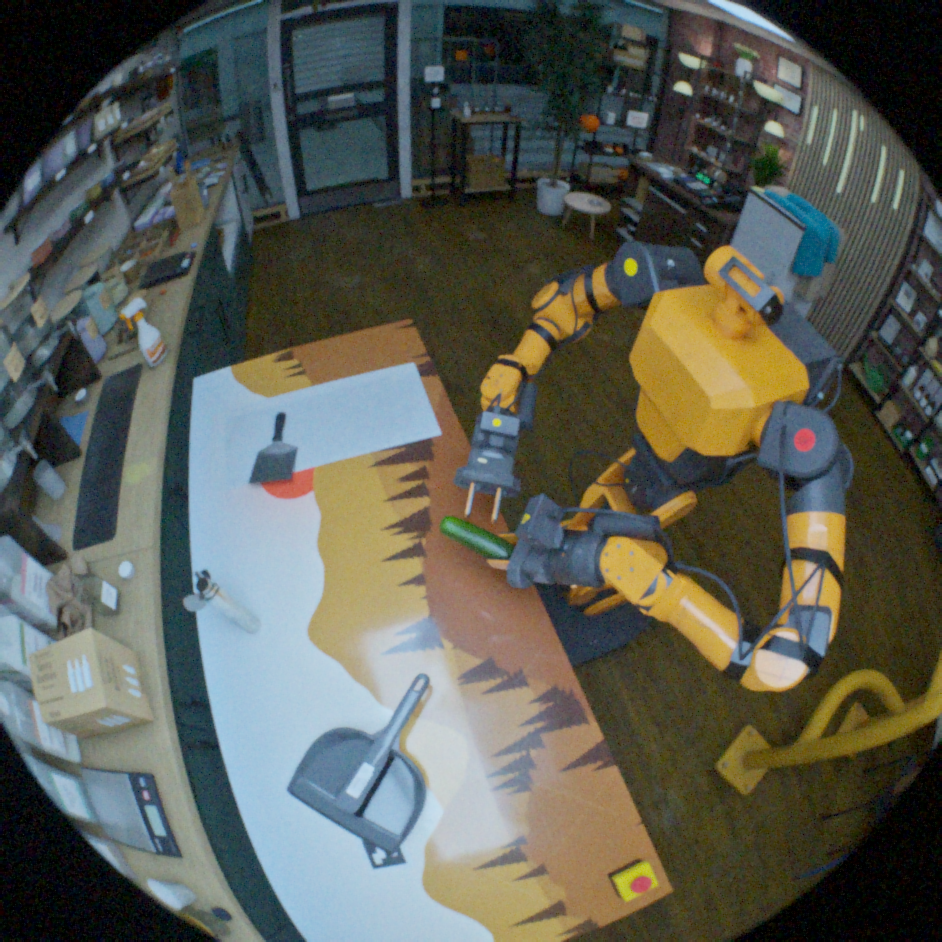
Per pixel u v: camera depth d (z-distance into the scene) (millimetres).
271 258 3128
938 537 1853
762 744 1342
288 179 3214
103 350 1183
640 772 1351
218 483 1027
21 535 646
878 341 2258
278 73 2352
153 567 810
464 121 2963
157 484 934
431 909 535
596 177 3773
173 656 797
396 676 808
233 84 6646
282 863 560
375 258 3097
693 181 2516
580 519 1094
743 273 508
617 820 649
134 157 1601
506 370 912
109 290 1293
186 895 366
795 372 555
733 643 492
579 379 2443
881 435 2401
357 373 1251
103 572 780
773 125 2302
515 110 6587
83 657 530
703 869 1067
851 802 1070
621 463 954
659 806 1265
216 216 2639
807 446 485
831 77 1322
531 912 534
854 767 1198
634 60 2703
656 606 558
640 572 576
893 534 1937
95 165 1144
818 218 1823
